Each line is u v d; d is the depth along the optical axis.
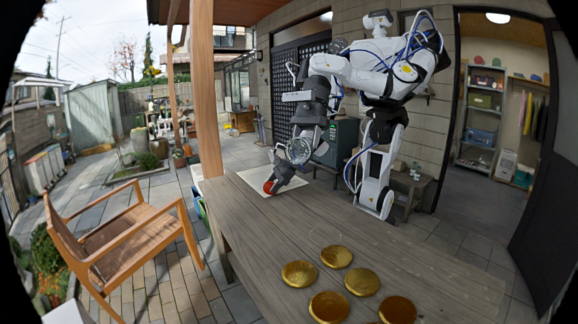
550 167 0.772
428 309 0.332
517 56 1.935
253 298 0.874
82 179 2.665
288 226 0.654
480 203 1.949
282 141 4.039
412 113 1.834
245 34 11.351
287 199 0.821
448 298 0.344
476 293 0.329
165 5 2.278
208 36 0.847
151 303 0.951
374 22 0.704
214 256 1.430
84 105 3.910
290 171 0.797
